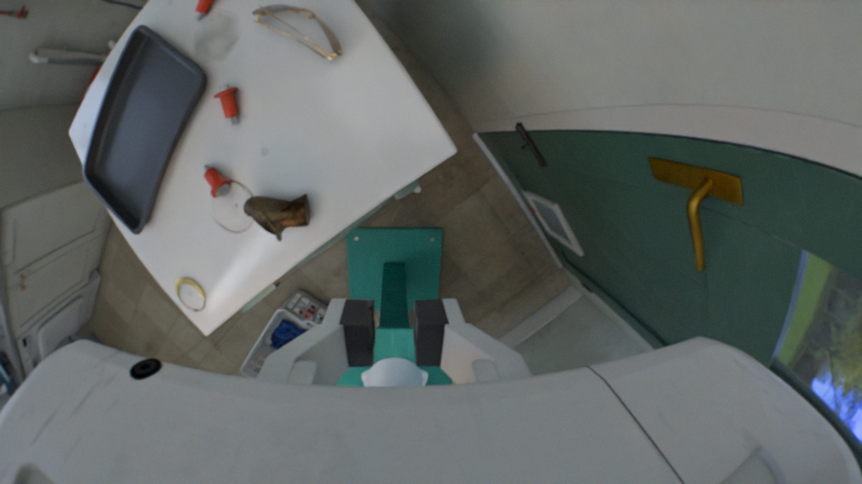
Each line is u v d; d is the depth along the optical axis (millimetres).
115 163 312
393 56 327
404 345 713
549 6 281
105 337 1385
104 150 297
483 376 61
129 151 311
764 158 142
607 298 1016
